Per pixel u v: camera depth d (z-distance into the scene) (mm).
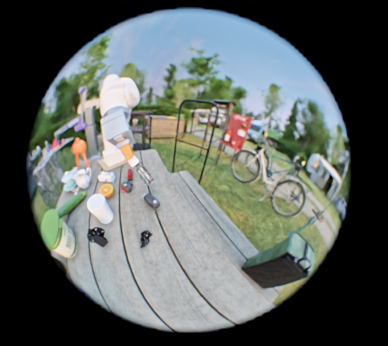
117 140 166
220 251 237
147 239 235
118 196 350
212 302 81
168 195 420
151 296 85
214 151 3323
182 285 135
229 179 1945
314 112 2914
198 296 104
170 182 496
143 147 1865
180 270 176
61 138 1408
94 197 216
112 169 487
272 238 821
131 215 296
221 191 1583
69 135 1703
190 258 213
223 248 467
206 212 709
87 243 136
